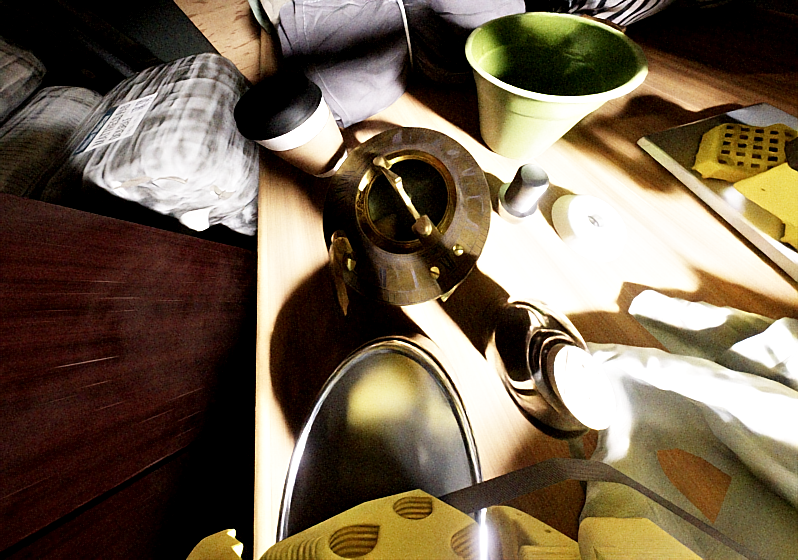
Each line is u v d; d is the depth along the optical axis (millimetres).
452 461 84
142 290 305
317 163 196
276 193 224
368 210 166
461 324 143
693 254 153
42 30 1828
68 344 230
